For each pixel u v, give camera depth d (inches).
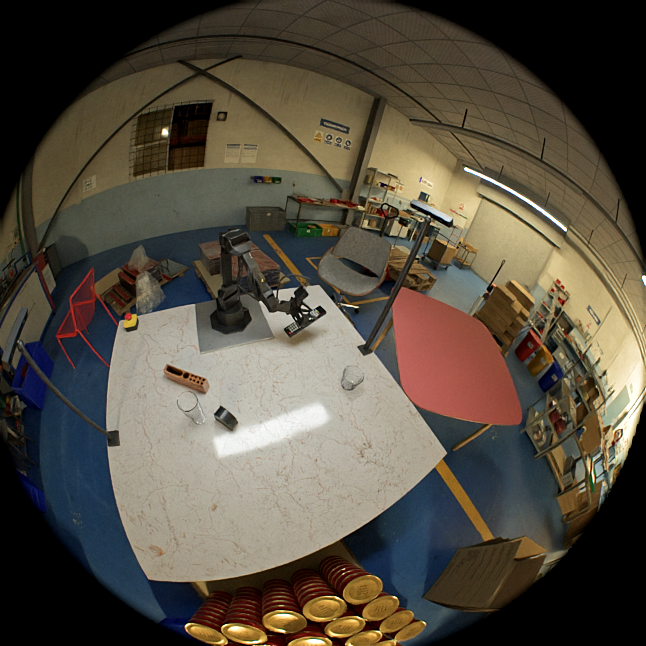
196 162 114.61
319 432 27.34
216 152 105.67
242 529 15.52
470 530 32.34
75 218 63.44
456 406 35.84
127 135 52.75
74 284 68.73
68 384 35.90
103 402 40.43
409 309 58.11
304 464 23.60
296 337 39.52
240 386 29.80
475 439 60.05
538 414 59.31
